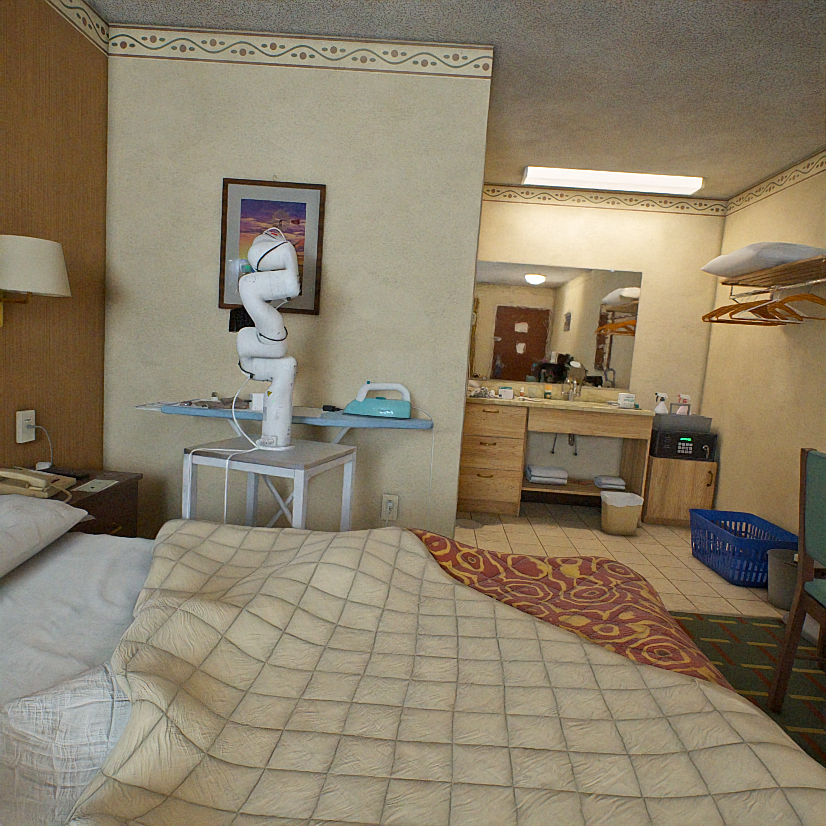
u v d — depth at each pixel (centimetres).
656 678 102.0
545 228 447.2
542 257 449.6
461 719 88.9
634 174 397.7
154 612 97.0
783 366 353.0
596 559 157.6
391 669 101.2
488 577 147.5
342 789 73.0
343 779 74.7
